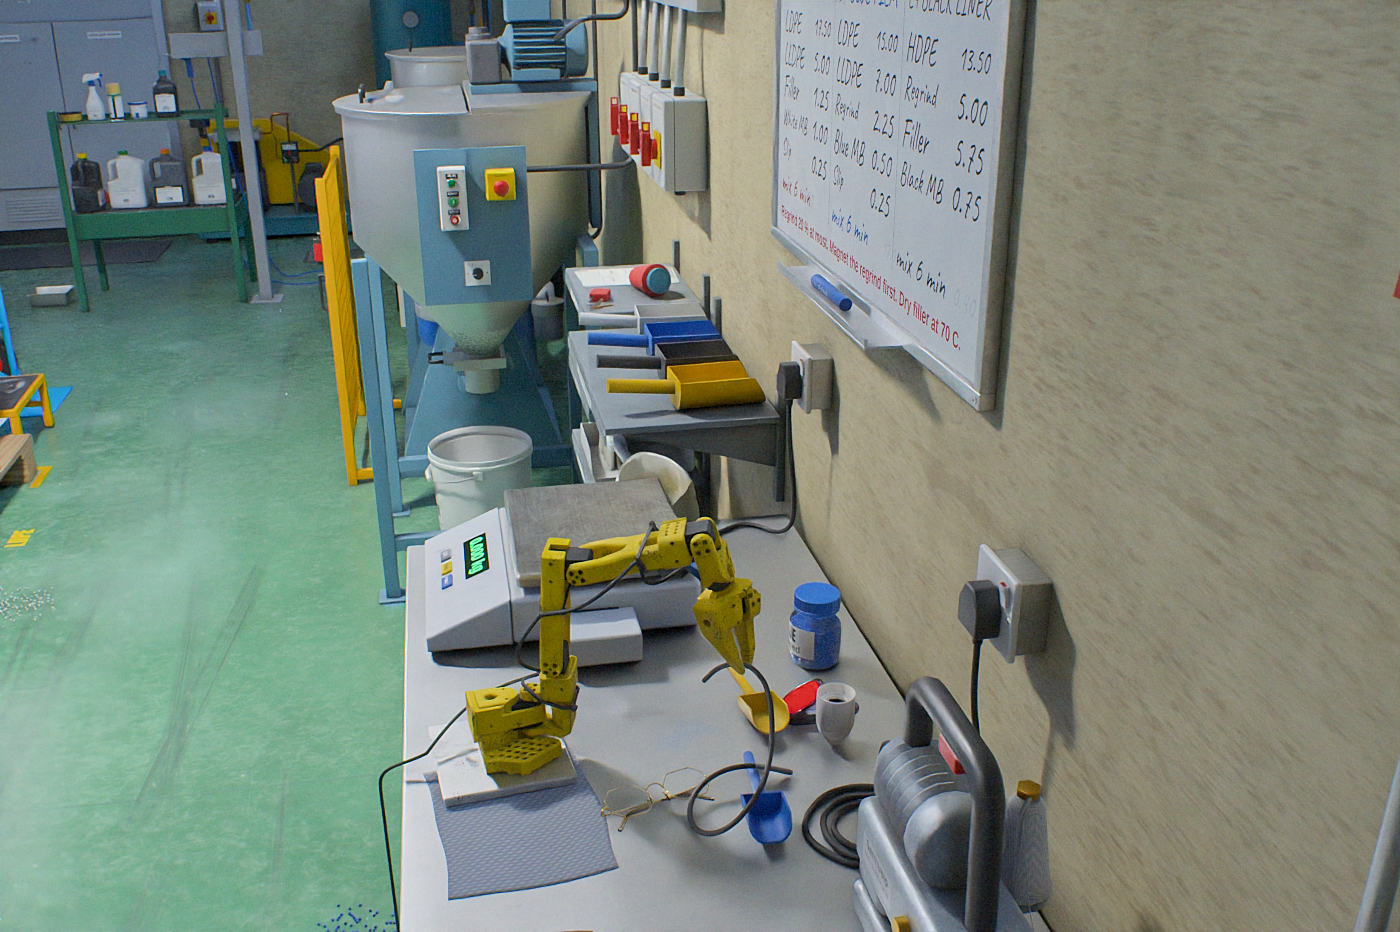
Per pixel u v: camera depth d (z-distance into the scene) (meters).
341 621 3.554
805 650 1.616
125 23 7.741
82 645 3.433
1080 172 1.073
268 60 8.273
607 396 2.186
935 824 1.037
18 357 5.870
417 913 1.223
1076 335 1.104
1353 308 0.756
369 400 3.438
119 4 7.711
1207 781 0.951
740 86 2.245
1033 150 1.155
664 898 1.242
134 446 4.805
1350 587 0.778
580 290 2.769
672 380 2.117
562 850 1.308
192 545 4.006
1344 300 0.763
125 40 7.776
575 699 1.429
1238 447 0.883
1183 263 0.932
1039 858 1.098
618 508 1.842
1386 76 0.711
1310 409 0.803
